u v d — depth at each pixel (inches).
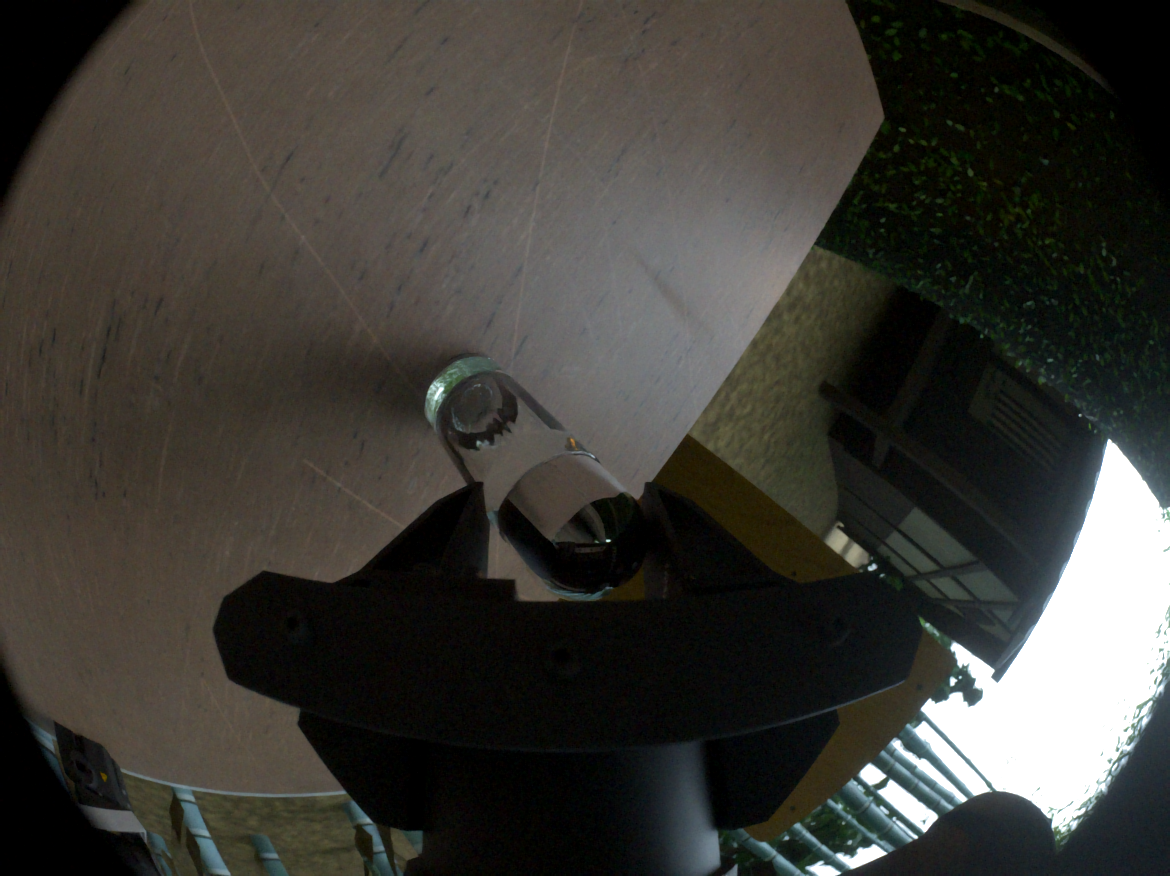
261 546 5.65
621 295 7.60
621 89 5.10
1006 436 99.98
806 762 2.21
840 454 154.60
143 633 4.14
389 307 5.25
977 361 114.68
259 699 7.11
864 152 9.69
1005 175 15.30
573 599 4.17
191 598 4.91
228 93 2.12
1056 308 19.78
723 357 10.70
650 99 5.45
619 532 3.99
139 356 3.01
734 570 4.02
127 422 3.16
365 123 3.59
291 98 2.77
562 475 4.31
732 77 5.85
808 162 8.46
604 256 6.89
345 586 2.06
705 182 7.13
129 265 2.36
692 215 7.45
